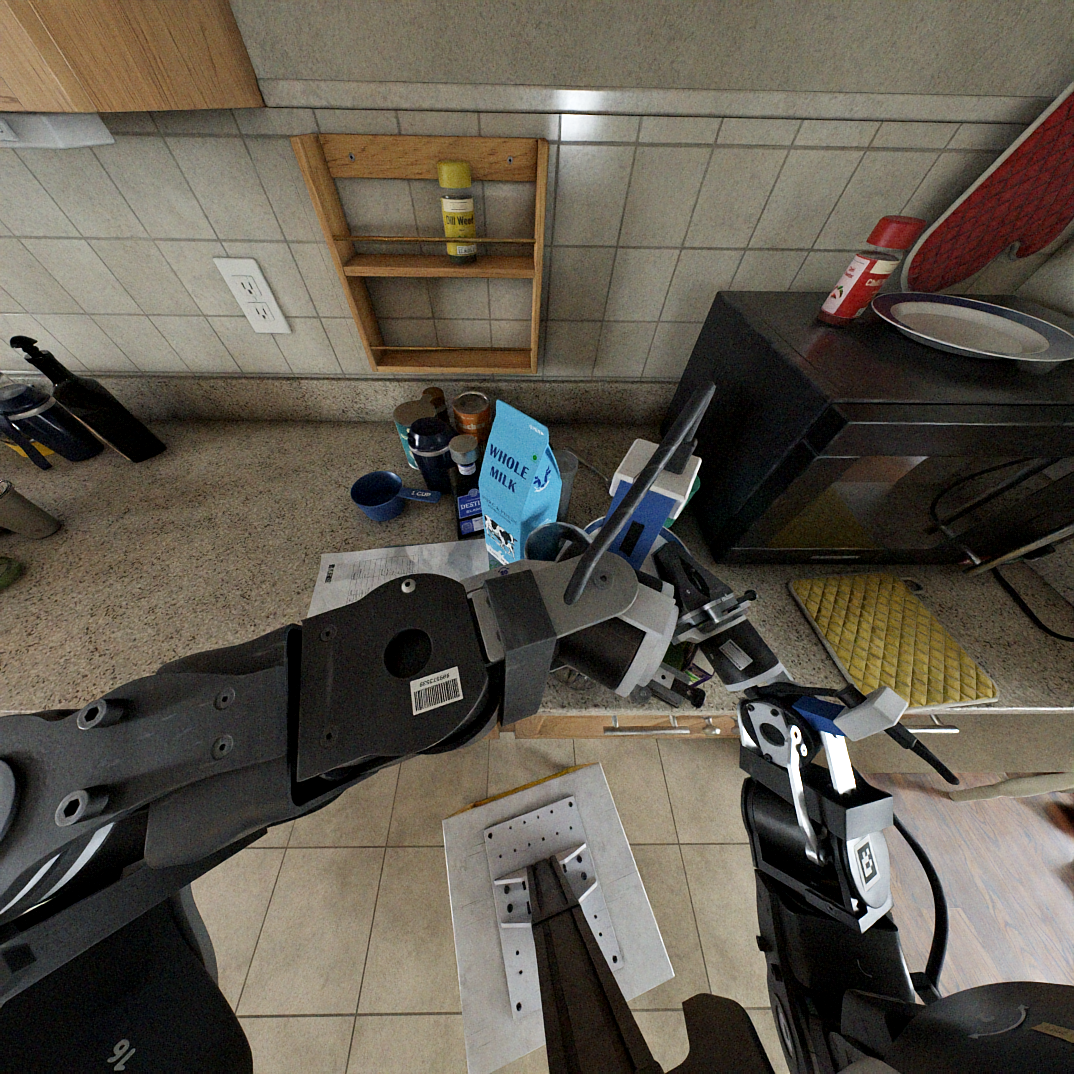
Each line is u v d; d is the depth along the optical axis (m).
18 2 0.210
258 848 0.988
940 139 0.441
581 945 0.330
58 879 0.100
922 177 0.469
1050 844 1.018
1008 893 0.953
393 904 0.923
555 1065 0.198
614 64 0.398
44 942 0.097
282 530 0.578
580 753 1.143
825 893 0.249
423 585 0.134
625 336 0.638
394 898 0.930
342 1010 0.815
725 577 0.533
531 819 0.674
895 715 0.231
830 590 0.511
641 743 1.164
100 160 0.453
